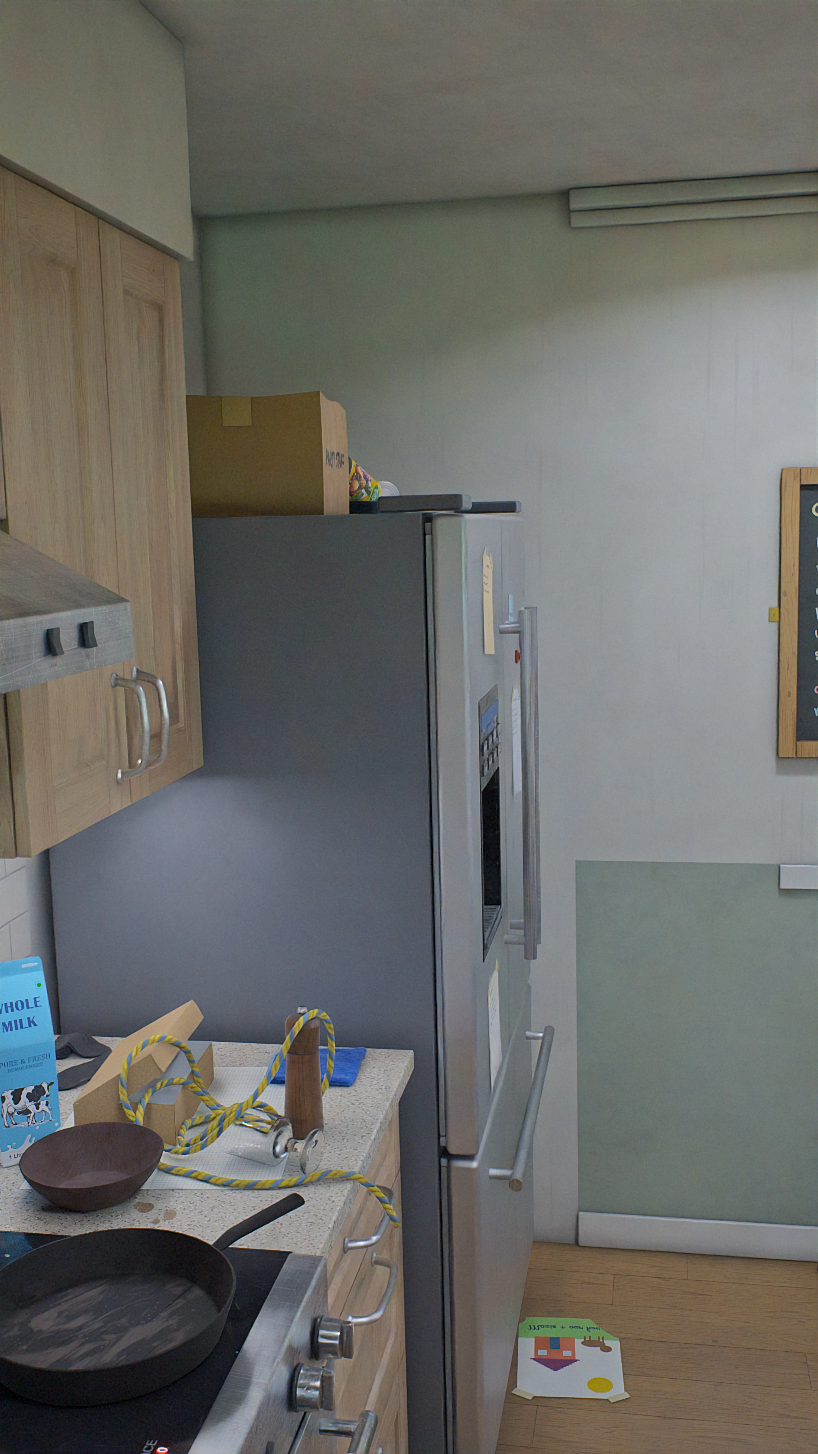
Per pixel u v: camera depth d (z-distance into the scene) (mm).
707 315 2979
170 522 2026
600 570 3101
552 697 3163
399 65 2135
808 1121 3203
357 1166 1792
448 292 3069
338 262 3103
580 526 3094
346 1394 1827
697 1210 3283
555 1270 3234
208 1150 1847
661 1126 3268
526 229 3019
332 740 2162
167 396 2002
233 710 2184
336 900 2200
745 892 3150
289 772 2182
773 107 2406
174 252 1996
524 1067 2960
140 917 2266
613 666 3127
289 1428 1406
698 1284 3159
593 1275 3208
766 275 2945
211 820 2218
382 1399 2058
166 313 1991
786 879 3117
